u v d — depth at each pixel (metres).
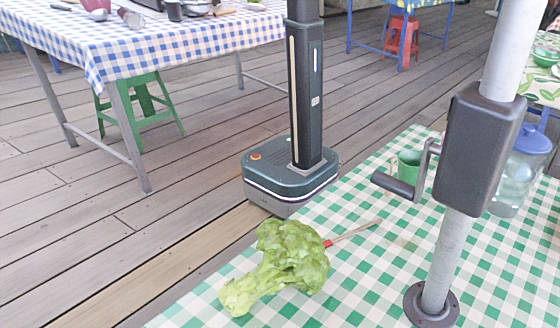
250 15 1.930
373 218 0.812
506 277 0.733
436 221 0.836
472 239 0.806
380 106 2.976
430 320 0.622
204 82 2.834
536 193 0.992
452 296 0.670
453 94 3.424
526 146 0.761
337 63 3.613
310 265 0.558
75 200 1.676
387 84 3.369
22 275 1.347
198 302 0.589
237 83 2.912
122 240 1.539
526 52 0.371
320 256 0.590
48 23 1.422
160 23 1.617
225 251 1.575
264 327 0.573
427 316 0.625
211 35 1.710
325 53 3.791
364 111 2.859
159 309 1.323
